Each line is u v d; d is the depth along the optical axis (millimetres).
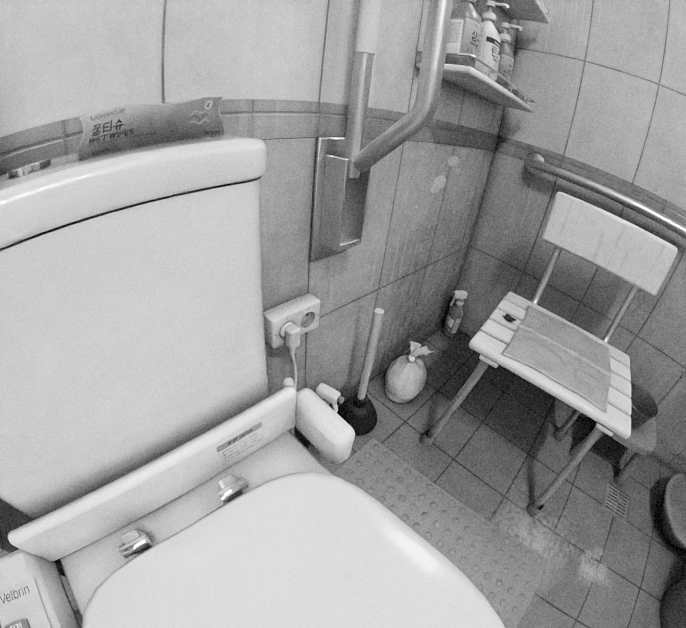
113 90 242
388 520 322
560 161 827
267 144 426
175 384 299
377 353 1069
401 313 1049
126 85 250
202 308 283
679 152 519
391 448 885
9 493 177
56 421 206
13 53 137
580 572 522
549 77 725
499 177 1013
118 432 267
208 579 236
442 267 1117
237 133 383
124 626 166
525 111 839
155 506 315
